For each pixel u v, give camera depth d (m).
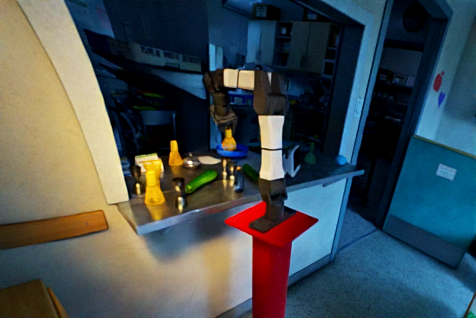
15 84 0.563
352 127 1.652
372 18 1.284
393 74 5.351
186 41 2.135
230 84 0.789
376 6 1.281
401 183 2.619
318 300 1.887
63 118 0.625
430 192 2.477
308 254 1.963
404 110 5.586
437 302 2.117
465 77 2.524
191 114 2.464
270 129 0.756
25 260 0.693
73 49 0.585
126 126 4.502
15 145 0.595
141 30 2.567
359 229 2.891
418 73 2.195
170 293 1.136
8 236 0.641
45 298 0.626
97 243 0.805
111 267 0.874
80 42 0.588
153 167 0.853
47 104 0.599
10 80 0.558
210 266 1.266
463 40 2.345
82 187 0.710
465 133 2.721
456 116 2.715
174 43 2.263
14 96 0.568
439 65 2.192
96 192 0.742
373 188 4.094
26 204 0.646
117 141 3.852
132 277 0.954
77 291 0.820
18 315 0.581
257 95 0.712
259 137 4.692
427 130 2.675
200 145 2.530
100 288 0.874
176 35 2.200
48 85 0.589
